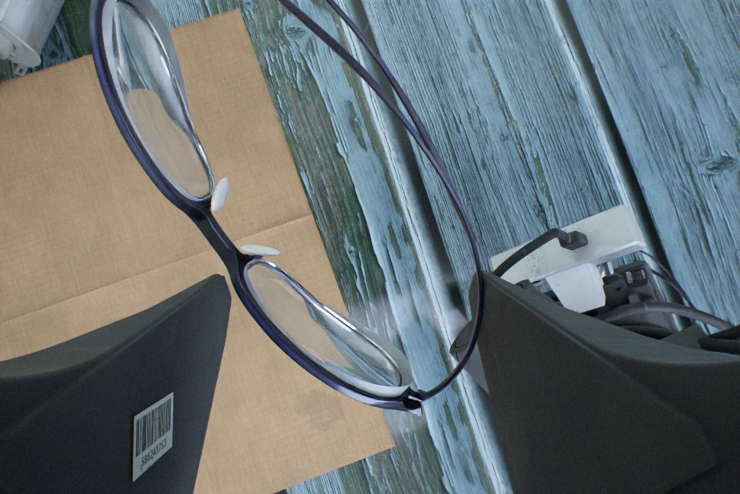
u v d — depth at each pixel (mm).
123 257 445
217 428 431
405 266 460
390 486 435
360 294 455
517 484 115
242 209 456
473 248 131
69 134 457
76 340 85
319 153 470
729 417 52
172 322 102
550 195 475
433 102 482
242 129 465
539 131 483
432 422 444
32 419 59
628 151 485
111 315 438
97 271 443
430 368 450
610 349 76
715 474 54
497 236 468
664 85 496
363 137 474
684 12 507
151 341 92
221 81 470
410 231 465
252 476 427
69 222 447
